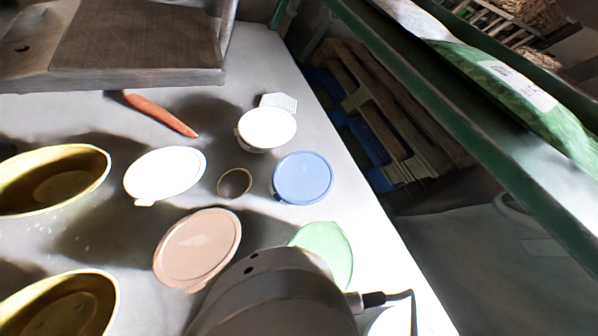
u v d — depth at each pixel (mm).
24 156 257
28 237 248
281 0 751
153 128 395
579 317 587
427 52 223
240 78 585
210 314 83
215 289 114
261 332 68
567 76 12367
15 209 243
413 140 895
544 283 639
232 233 287
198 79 471
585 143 164
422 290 375
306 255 134
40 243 248
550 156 149
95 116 371
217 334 72
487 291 761
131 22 452
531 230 674
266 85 606
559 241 108
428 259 946
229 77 571
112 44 390
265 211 368
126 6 483
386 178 981
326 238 317
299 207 395
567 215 106
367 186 490
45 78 333
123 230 283
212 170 382
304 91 656
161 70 396
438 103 155
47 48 356
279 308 77
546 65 6540
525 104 154
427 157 848
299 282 92
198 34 513
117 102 403
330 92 1317
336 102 1271
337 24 1515
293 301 81
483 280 773
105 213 288
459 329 848
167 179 303
